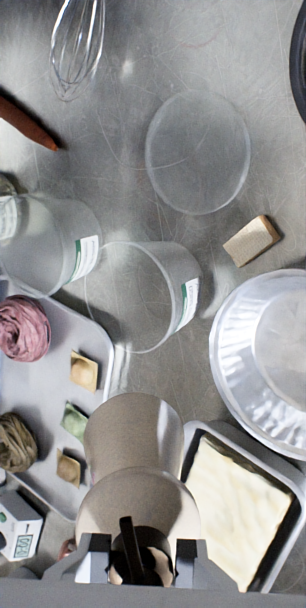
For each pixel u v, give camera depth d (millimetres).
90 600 200
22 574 942
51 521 872
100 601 200
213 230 552
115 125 591
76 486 795
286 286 507
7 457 826
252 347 558
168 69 535
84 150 627
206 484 590
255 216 520
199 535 287
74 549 853
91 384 717
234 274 550
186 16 509
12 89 671
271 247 518
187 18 509
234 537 584
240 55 488
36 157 677
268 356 549
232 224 537
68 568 229
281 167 492
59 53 612
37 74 640
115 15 555
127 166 596
